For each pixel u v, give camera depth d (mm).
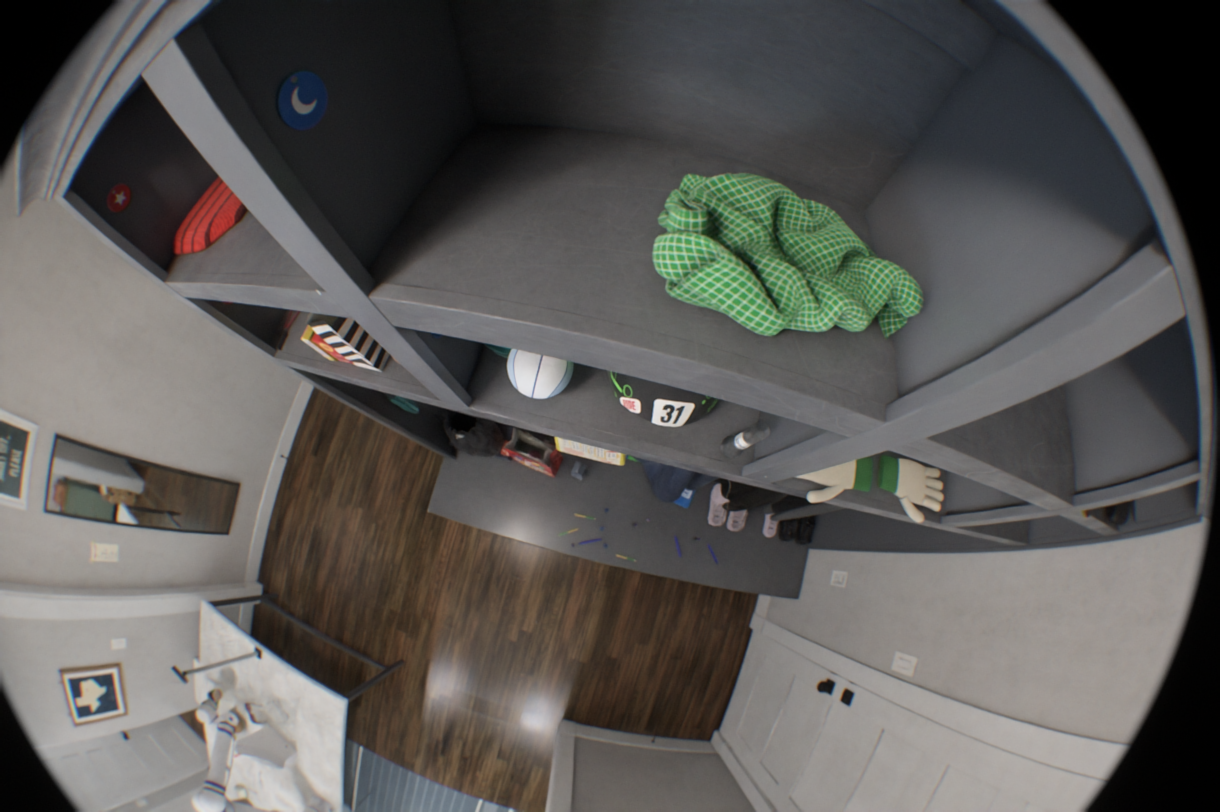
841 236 244
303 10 84
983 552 670
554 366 525
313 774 1125
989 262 144
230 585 1830
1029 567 472
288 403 2340
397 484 2366
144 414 1099
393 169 267
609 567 2222
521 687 2005
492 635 2102
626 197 313
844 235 244
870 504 553
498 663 2050
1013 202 105
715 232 253
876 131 220
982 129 108
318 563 2202
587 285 283
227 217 323
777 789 1061
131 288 837
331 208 219
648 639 2091
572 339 281
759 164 329
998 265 135
